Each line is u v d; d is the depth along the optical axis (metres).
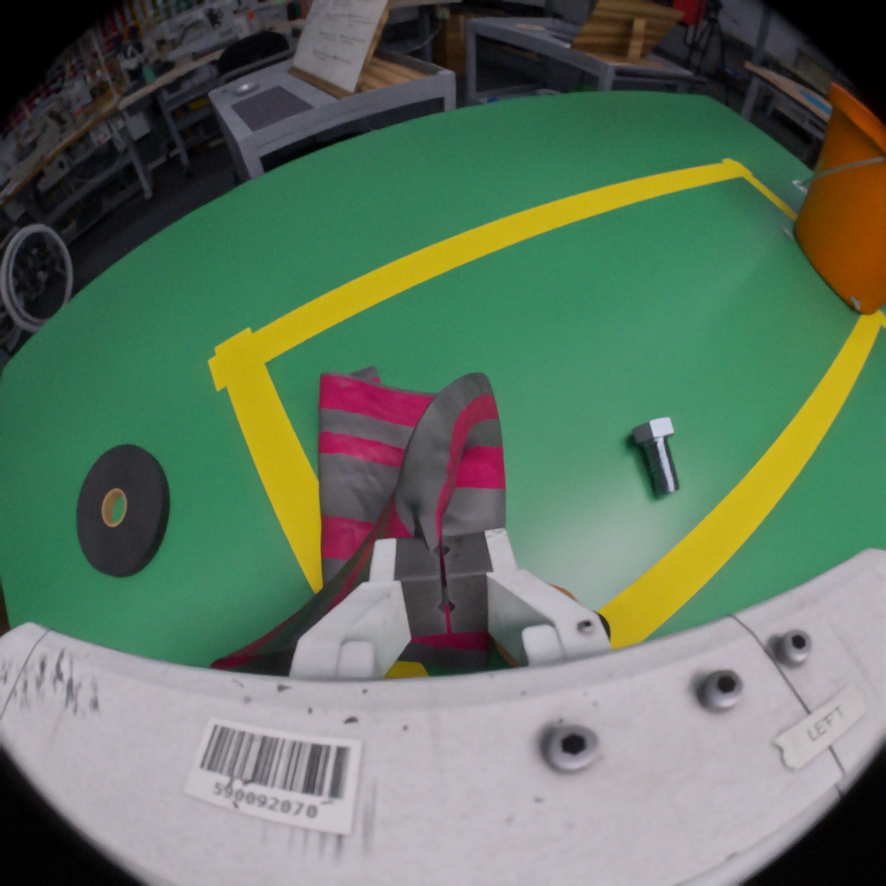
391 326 0.334
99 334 0.359
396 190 0.413
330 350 0.327
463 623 0.087
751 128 0.579
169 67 1.286
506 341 0.325
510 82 2.272
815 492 0.261
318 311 0.344
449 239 0.374
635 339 0.323
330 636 0.066
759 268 0.365
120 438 0.304
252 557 0.264
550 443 0.290
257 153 0.527
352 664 0.060
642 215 0.393
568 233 0.377
